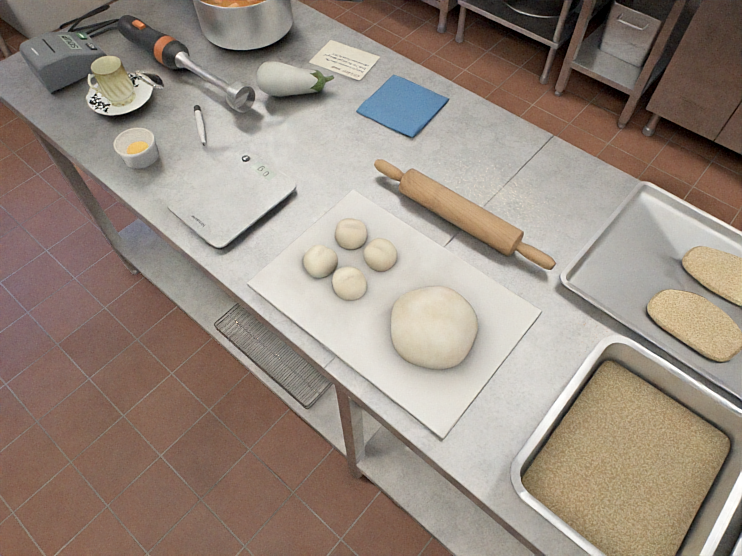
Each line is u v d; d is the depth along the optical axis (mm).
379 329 958
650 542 764
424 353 880
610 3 2924
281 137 1231
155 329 1987
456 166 1180
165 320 2007
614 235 1075
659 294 989
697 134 2505
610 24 2402
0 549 1604
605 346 880
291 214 1112
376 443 1563
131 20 1374
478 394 906
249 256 1057
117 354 1935
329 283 1009
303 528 1629
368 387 914
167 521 1642
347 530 1626
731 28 1955
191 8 1500
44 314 2023
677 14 2059
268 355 1711
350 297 974
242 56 1387
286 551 1597
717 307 974
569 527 737
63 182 2371
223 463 1732
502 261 1047
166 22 1466
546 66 2625
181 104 1292
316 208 1120
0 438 1778
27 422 1806
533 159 1190
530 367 931
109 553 1597
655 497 796
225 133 1239
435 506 1472
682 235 1074
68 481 1705
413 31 2935
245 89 1263
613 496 798
